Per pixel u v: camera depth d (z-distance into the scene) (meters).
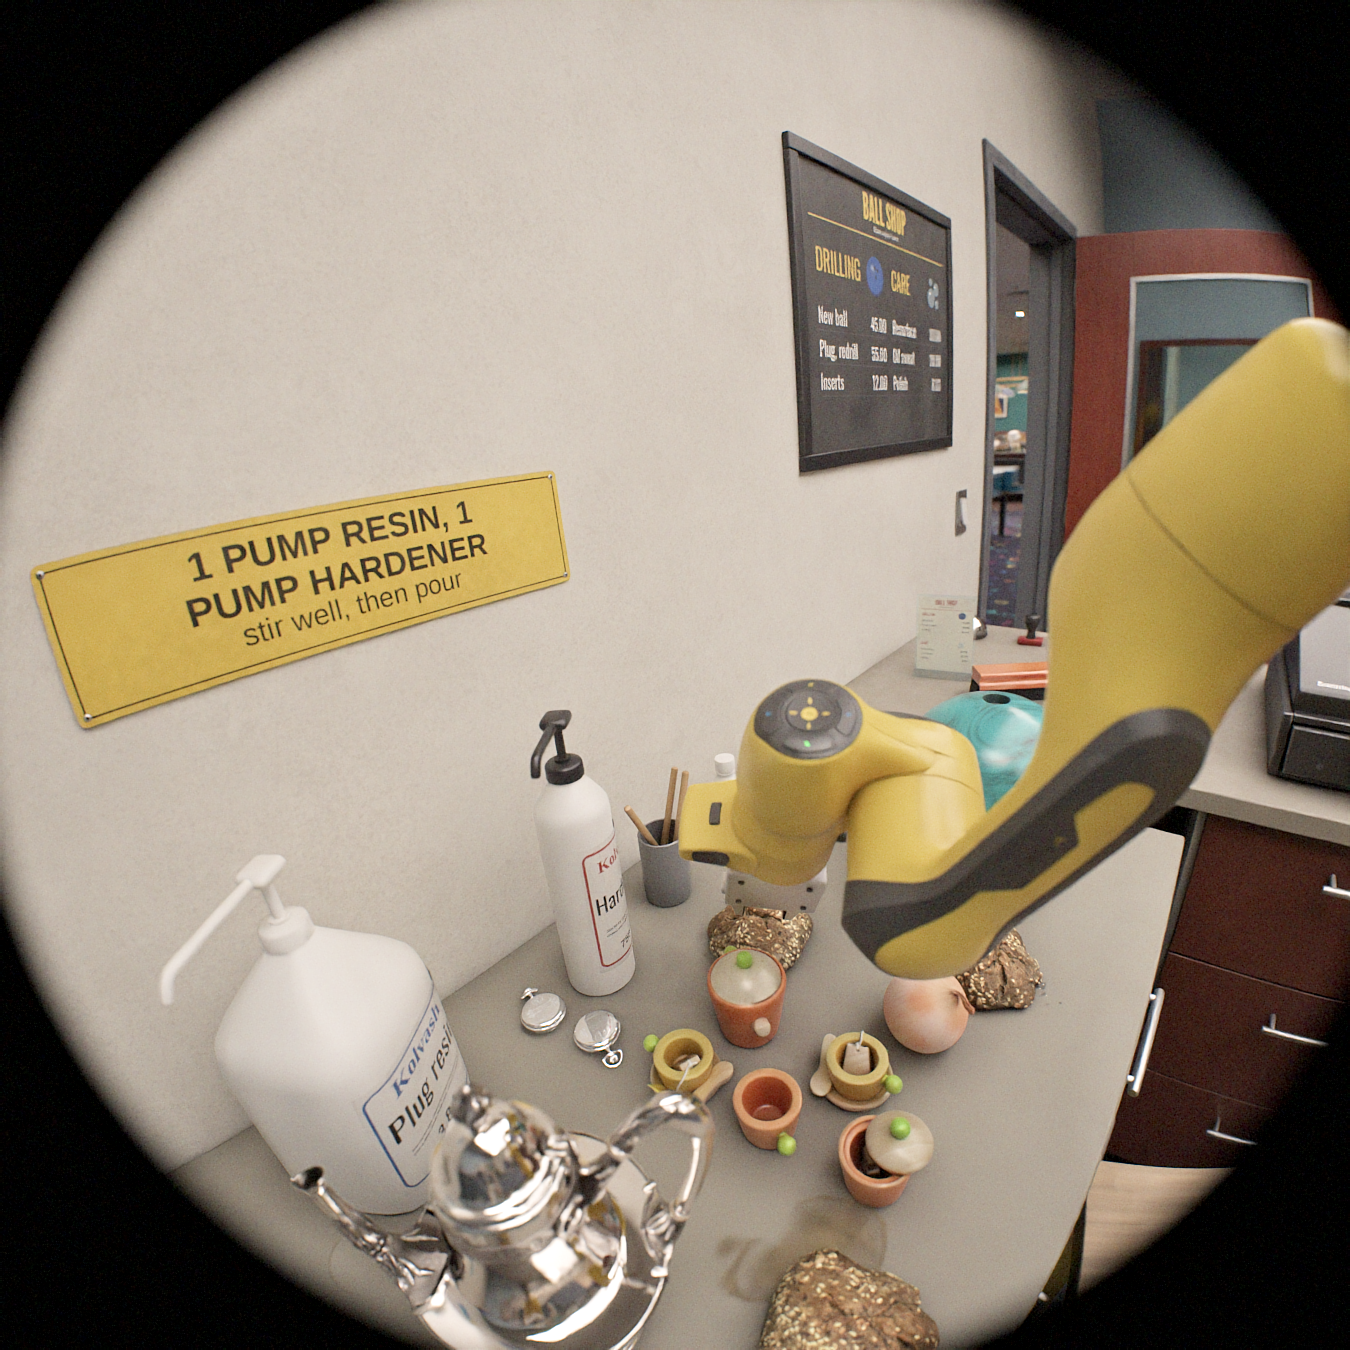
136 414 0.398
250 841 0.507
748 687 1.024
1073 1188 0.419
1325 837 0.704
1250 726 0.939
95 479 0.386
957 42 1.265
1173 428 0.257
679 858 0.761
